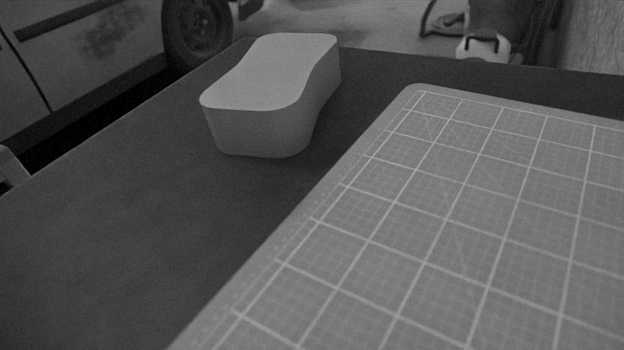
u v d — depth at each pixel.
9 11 1.512
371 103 0.507
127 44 1.988
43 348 0.277
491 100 0.489
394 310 0.280
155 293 0.307
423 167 0.398
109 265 0.331
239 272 0.313
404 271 0.304
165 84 2.562
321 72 0.488
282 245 0.332
